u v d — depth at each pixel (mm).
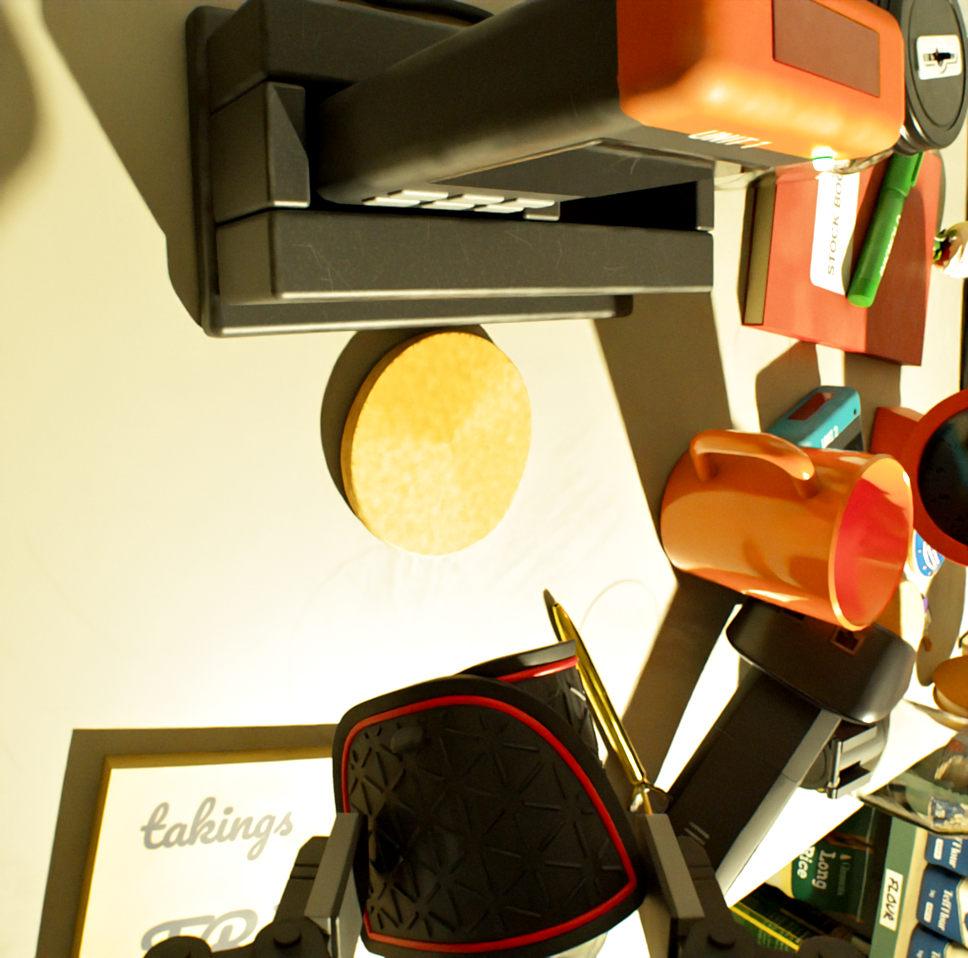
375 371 274
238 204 209
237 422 251
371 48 205
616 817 158
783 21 115
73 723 226
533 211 246
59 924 226
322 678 279
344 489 278
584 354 346
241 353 250
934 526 480
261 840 258
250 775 253
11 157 203
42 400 214
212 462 247
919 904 1250
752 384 430
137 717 238
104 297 223
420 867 162
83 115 214
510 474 313
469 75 147
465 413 297
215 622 252
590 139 134
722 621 434
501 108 141
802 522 323
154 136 227
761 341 432
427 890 160
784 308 419
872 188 471
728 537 352
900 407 541
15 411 210
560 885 149
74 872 228
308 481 269
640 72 115
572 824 153
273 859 261
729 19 108
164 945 126
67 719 225
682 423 394
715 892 150
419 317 275
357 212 210
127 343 228
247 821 254
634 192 320
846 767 439
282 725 271
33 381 213
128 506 232
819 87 124
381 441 275
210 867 247
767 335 435
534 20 131
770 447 313
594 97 124
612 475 365
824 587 316
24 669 216
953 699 603
